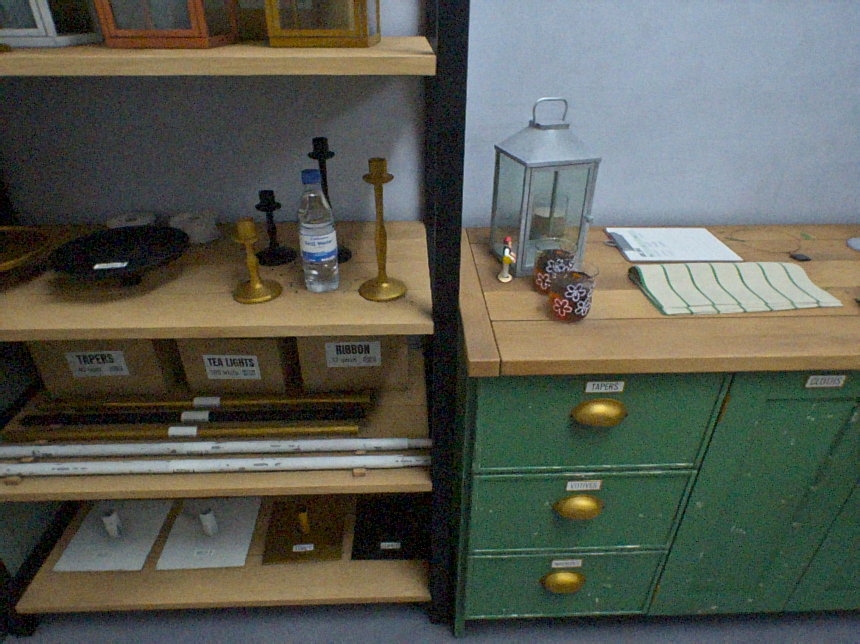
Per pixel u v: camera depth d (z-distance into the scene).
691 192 1.309
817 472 1.038
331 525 1.446
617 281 1.073
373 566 1.348
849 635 1.321
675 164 1.273
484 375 0.851
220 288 1.000
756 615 1.364
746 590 1.228
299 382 1.378
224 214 1.299
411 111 1.193
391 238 1.216
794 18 1.123
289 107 1.180
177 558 1.360
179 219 1.192
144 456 1.151
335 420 1.252
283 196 1.282
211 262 1.100
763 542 1.132
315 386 1.327
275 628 1.333
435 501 1.112
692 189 1.306
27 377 1.402
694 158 1.267
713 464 1.006
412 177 1.268
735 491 1.056
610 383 0.897
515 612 1.232
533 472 1.004
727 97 1.199
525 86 1.174
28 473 1.090
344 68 0.693
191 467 1.098
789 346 0.870
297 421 1.249
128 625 1.339
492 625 1.340
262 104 1.176
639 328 0.917
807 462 1.013
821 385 0.914
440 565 1.221
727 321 0.938
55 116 1.174
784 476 1.031
